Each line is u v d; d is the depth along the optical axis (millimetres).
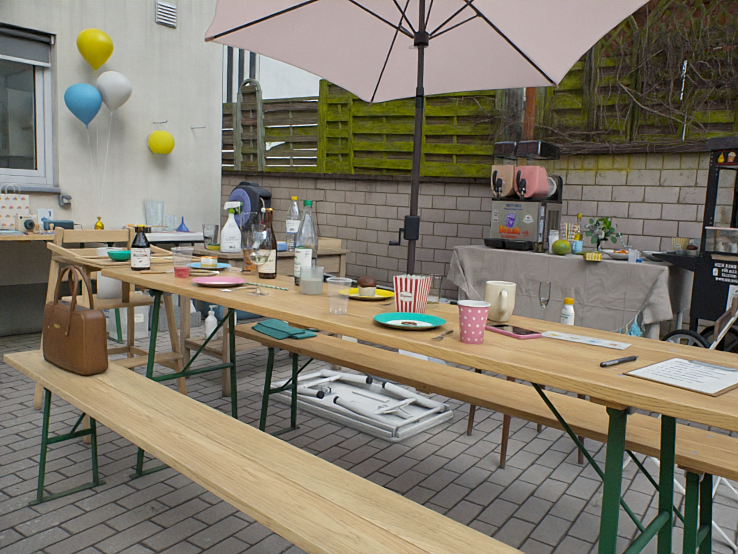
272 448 1458
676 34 4582
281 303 1763
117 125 4809
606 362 1205
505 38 4306
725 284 3596
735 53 4272
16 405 2995
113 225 4878
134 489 2206
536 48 4334
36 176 4530
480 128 5718
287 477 1312
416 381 2076
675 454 1542
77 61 4535
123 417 1614
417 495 2258
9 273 4362
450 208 5890
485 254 4736
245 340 3528
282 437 2746
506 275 4627
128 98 4531
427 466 2513
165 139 4888
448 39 4391
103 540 1882
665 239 4609
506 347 1336
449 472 2465
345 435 2803
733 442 1635
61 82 4471
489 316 1640
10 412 2903
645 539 1316
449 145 5962
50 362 2090
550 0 3814
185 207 5330
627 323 4060
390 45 4521
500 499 2256
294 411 2827
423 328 1467
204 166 5421
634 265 3991
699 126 4517
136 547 1847
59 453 2477
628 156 4753
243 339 3550
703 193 4419
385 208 6437
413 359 2353
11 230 3896
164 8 4957
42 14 4327
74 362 1946
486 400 1899
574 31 4012
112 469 2357
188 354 3538
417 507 1207
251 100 8018
